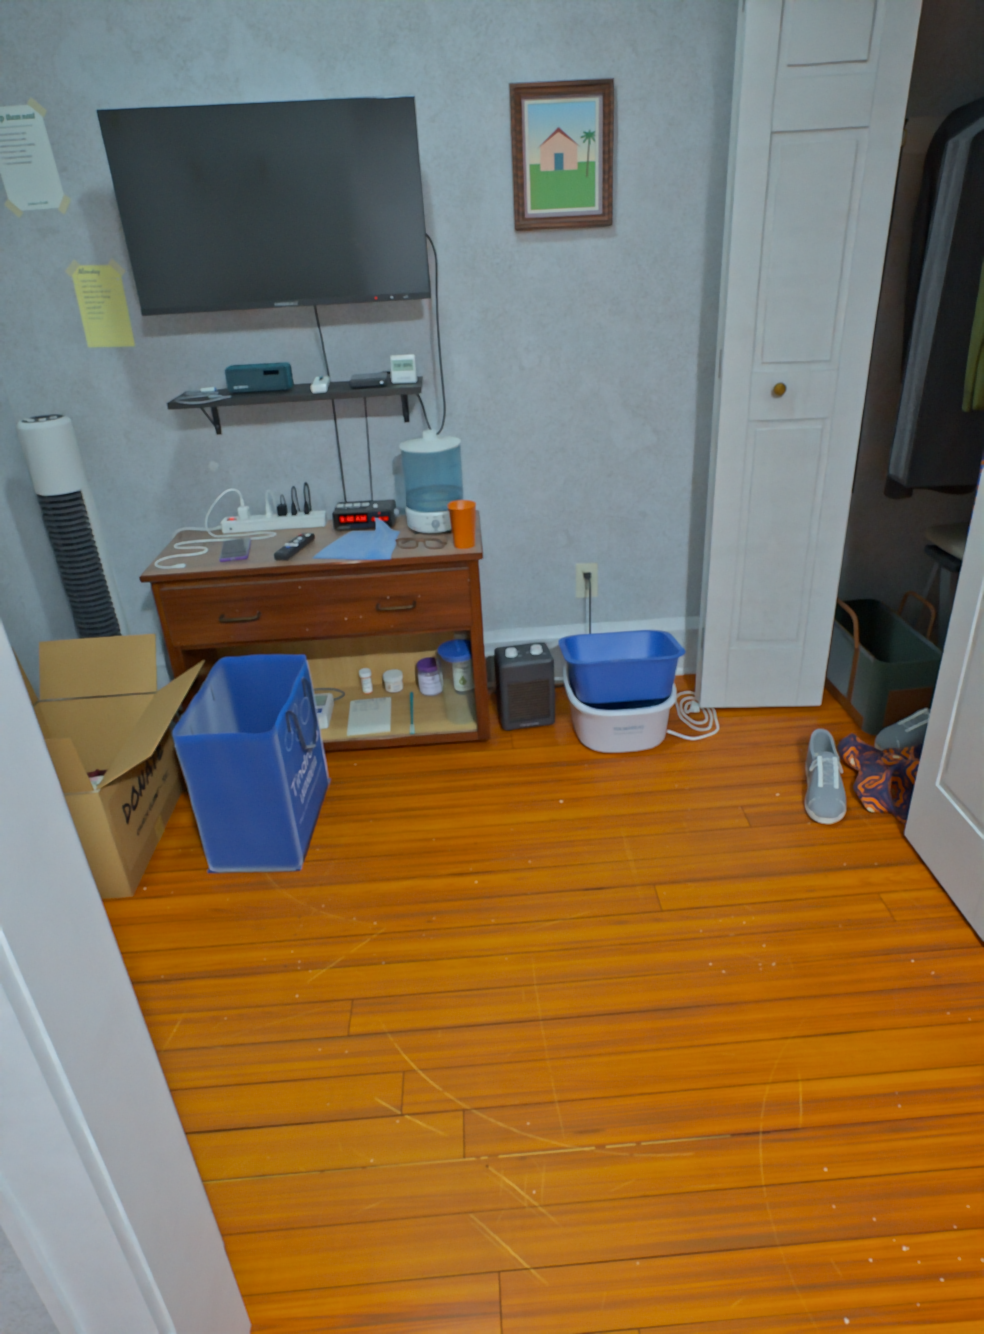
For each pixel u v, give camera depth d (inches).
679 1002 63.60
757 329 80.86
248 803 75.15
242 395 84.49
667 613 105.88
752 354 81.70
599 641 98.47
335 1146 54.75
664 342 90.98
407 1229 49.99
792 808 83.60
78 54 76.37
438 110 80.00
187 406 83.23
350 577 84.07
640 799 86.12
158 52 76.64
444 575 84.51
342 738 94.07
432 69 78.49
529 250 86.04
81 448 92.25
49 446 82.05
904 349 87.58
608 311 89.20
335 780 91.64
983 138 71.87
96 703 86.63
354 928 71.98
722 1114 55.47
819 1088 56.78
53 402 89.88
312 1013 64.26
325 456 94.35
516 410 93.34
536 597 103.79
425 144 81.20
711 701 99.73
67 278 84.56
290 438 93.20
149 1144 34.30
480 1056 60.25
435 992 65.53
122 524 96.41
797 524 89.39
